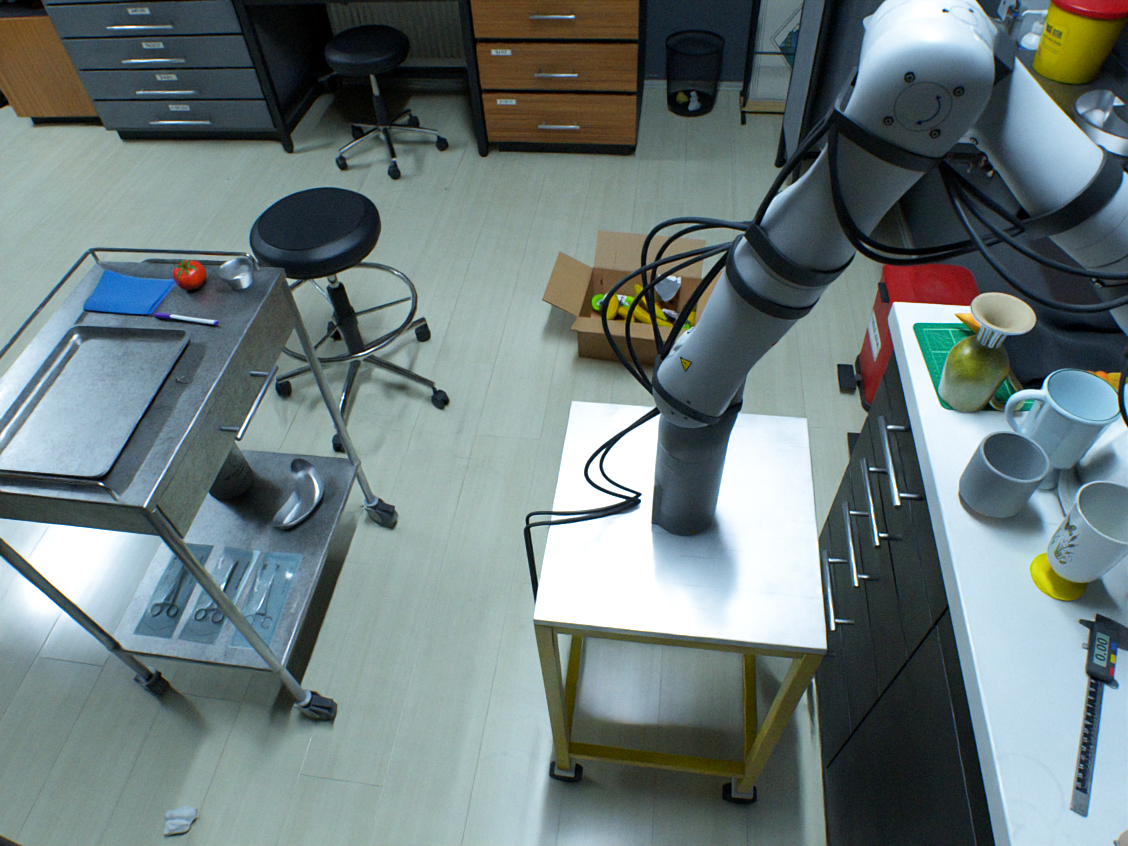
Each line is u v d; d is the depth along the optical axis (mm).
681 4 3320
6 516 1202
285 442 2250
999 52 524
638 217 2917
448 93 3676
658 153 3219
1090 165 553
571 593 1030
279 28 3263
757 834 1507
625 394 2314
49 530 2076
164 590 1642
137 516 1136
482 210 2996
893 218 2846
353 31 3008
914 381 1087
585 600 1022
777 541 1068
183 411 1183
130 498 1075
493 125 3131
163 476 1102
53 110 3595
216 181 3248
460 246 2846
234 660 1529
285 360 2483
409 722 1690
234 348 1274
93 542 2044
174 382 1227
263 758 1649
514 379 2377
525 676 1749
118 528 1175
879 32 526
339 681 1759
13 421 1181
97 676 1788
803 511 1098
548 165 3194
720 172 3101
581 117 3054
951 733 904
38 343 1309
